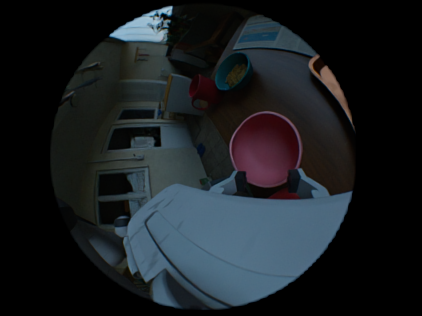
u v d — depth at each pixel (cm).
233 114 22.1
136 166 125.2
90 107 64.7
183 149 188.6
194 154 193.4
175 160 165.7
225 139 26.0
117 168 105.7
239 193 104.5
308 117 7.0
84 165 66.1
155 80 206.3
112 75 93.8
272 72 9.7
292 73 6.3
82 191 48.5
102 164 92.2
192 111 153.9
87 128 70.4
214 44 25.4
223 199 5.1
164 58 153.9
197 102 141.1
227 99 23.0
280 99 10.7
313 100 5.2
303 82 5.4
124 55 80.7
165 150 168.2
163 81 220.6
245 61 12.3
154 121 199.6
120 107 174.1
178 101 126.9
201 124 177.7
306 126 7.7
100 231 6.7
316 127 6.1
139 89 187.2
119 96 167.0
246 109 18.2
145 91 203.2
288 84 8.1
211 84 20.1
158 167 143.2
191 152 193.1
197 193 6.6
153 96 232.0
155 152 156.1
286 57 5.2
